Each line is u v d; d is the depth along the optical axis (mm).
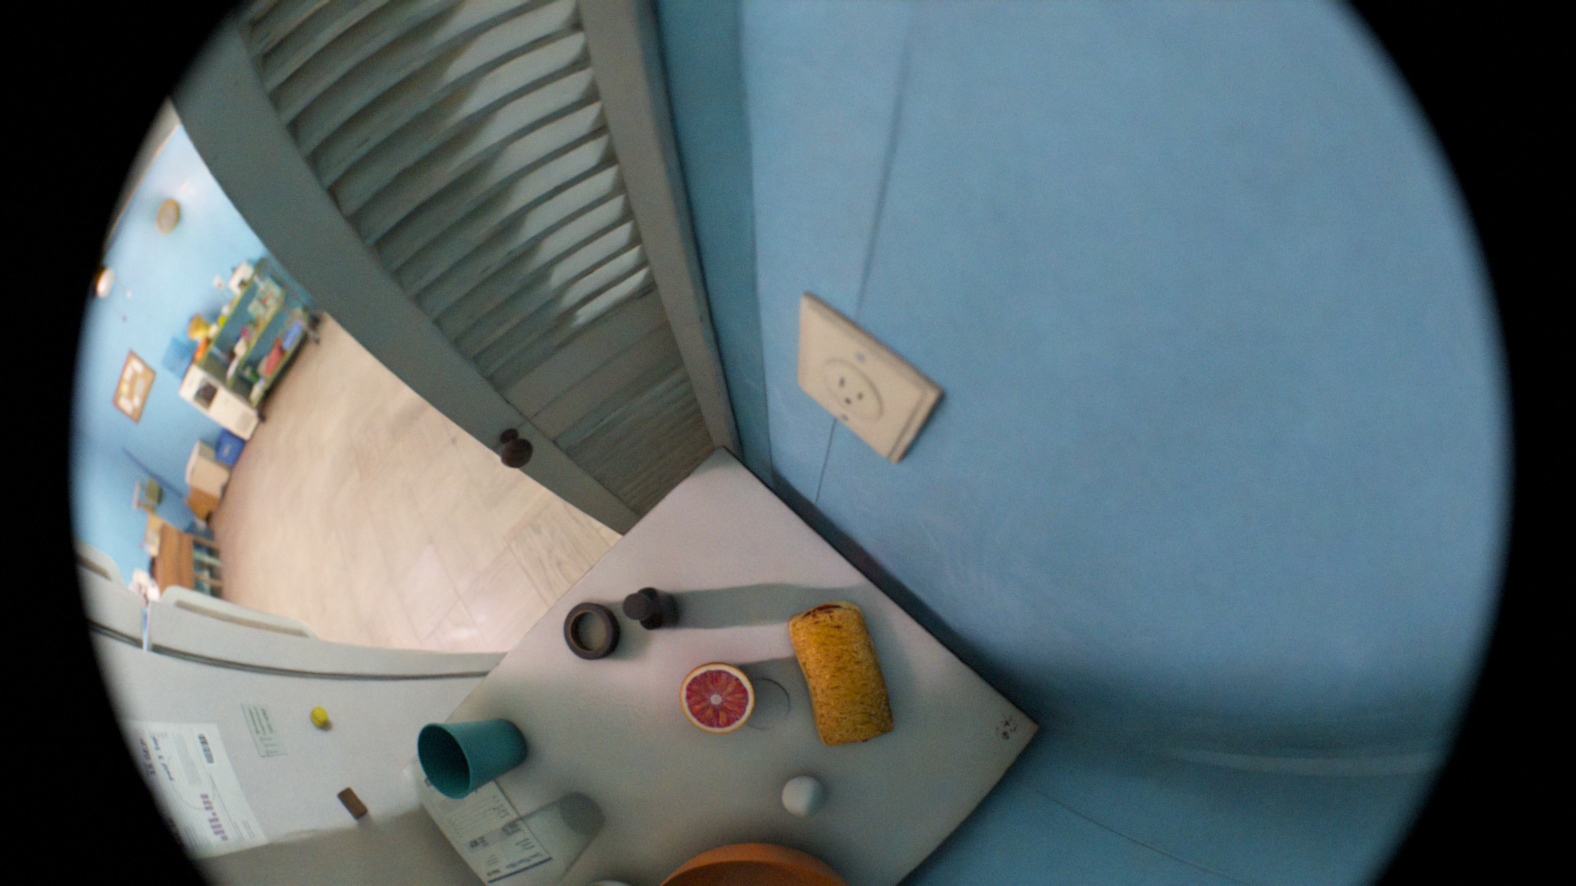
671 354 435
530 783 332
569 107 171
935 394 178
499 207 197
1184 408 90
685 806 340
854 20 75
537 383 329
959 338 151
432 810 288
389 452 1383
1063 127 66
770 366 300
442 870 233
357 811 187
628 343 377
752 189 170
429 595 1165
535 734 358
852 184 130
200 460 892
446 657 655
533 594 1201
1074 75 53
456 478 1347
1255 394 66
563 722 368
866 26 75
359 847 149
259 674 175
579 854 301
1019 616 281
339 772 212
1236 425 76
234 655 143
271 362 1371
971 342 148
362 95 71
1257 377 63
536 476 416
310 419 1457
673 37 113
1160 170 55
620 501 596
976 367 155
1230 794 109
